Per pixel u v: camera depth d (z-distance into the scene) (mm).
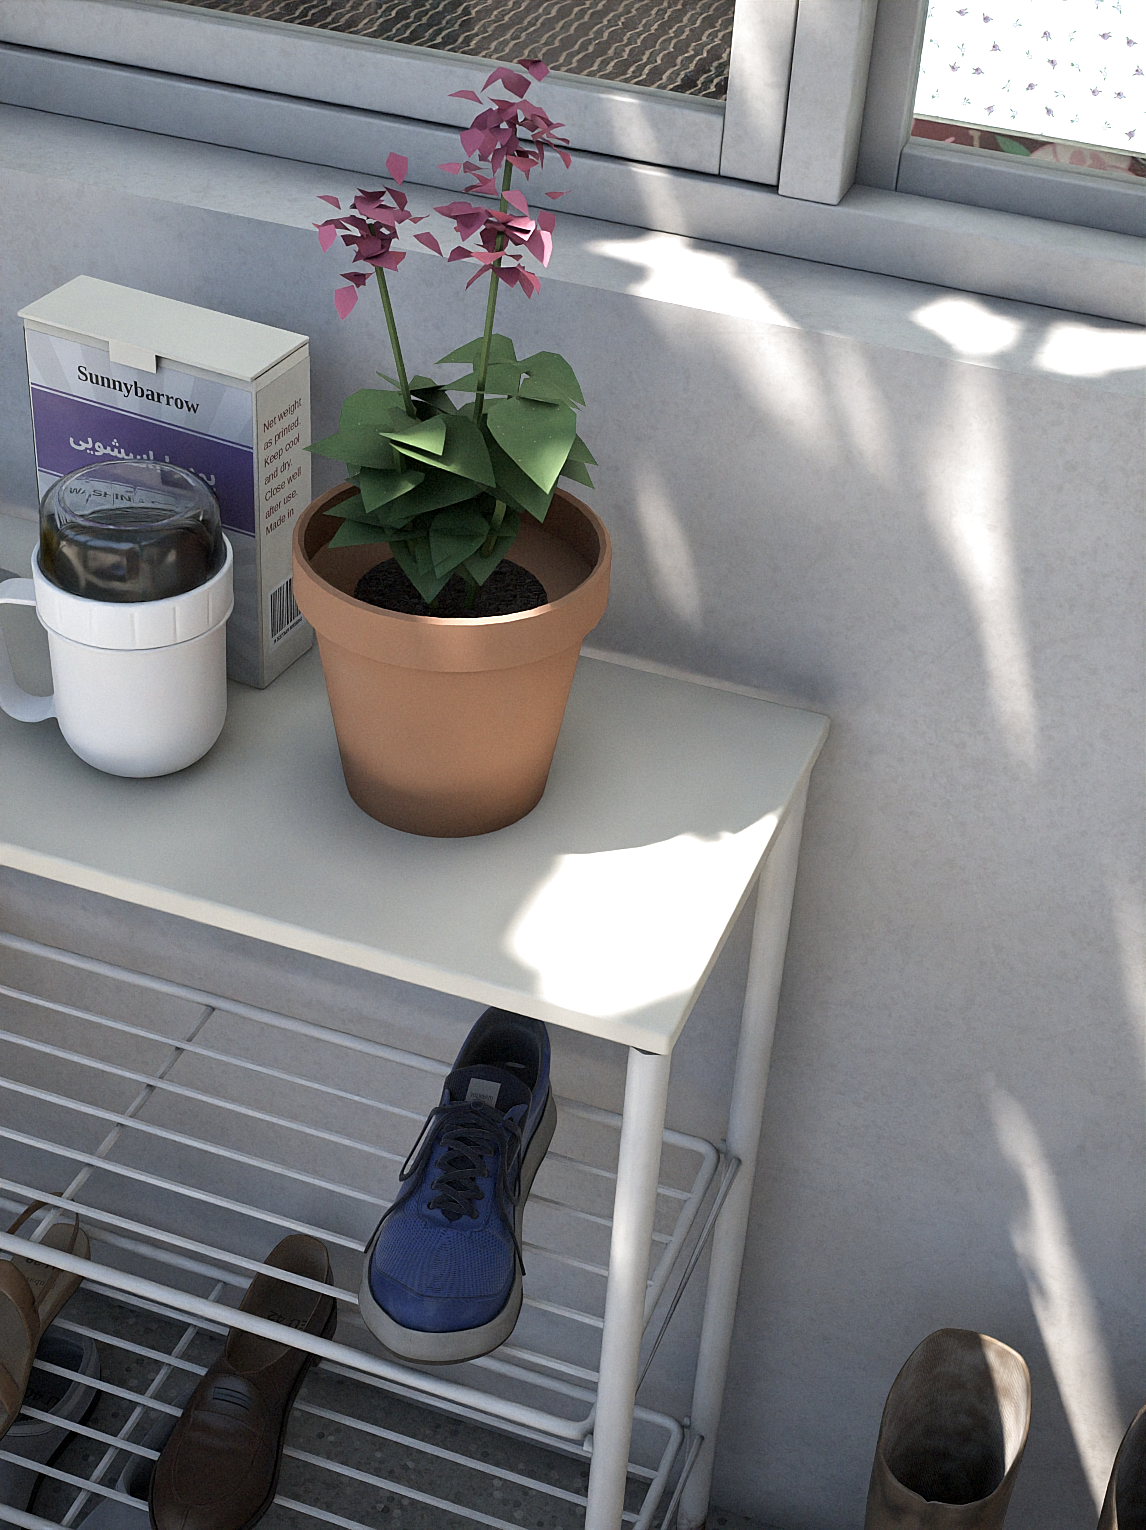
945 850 1404
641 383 1307
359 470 1169
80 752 1256
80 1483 1629
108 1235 1816
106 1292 1771
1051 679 1317
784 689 1383
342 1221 1782
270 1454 1627
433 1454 1834
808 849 1440
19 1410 1671
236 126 1412
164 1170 1824
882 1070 1514
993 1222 1551
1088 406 1222
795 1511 1779
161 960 1697
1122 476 1236
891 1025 1491
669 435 1318
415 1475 1817
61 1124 1838
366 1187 1752
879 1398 1680
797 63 1271
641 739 1325
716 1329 1626
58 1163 1866
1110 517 1251
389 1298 1365
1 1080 1551
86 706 1231
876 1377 1669
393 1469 1820
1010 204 1317
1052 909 1400
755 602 1357
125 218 1367
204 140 1425
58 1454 1806
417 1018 1637
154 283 1384
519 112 1351
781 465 1304
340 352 1365
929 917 1435
